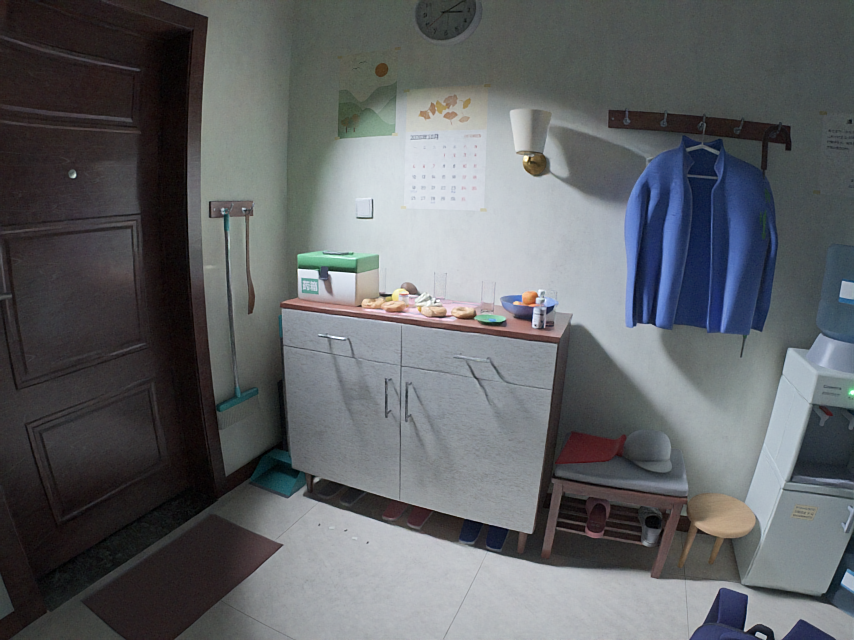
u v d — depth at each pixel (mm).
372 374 1783
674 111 1529
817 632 754
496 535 1854
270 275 2241
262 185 2095
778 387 1526
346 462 1933
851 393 1165
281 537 1805
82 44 1273
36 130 1200
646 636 1289
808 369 1267
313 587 1542
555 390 1592
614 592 1514
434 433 1732
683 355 1709
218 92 1738
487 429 1644
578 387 1906
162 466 1901
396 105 1948
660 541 1587
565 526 1721
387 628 1377
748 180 1391
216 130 1775
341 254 1867
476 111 1823
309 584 1555
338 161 2116
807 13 1252
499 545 1790
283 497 2087
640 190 1559
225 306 1986
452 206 1952
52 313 1364
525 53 1692
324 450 1967
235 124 1867
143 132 1610
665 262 1570
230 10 1676
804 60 1288
